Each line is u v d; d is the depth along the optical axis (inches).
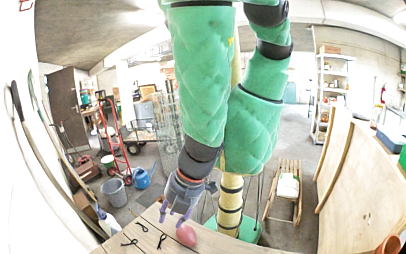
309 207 40.65
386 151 8.49
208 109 7.18
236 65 20.58
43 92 77.22
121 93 140.59
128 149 97.50
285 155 79.91
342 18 30.22
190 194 10.72
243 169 16.81
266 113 14.91
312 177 55.90
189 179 10.81
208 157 10.21
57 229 9.15
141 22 74.29
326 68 66.06
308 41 115.73
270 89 14.79
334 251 13.70
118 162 91.11
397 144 6.22
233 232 29.40
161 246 13.32
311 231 30.49
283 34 10.09
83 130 106.34
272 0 6.41
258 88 15.30
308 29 76.79
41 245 3.64
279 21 8.19
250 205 50.73
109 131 99.62
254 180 64.77
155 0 50.94
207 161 11.17
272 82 14.40
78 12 38.32
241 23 65.11
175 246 13.38
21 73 14.59
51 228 7.68
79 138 106.16
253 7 7.82
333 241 16.87
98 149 112.19
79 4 33.07
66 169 79.55
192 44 5.01
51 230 7.34
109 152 100.67
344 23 32.02
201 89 6.38
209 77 6.10
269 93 15.02
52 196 15.95
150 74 289.42
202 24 4.38
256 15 8.27
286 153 81.75
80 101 162.28
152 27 87.30
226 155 17.71
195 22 4.32
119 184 59.34
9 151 5.71
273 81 14.33
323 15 36.18
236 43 19.56
